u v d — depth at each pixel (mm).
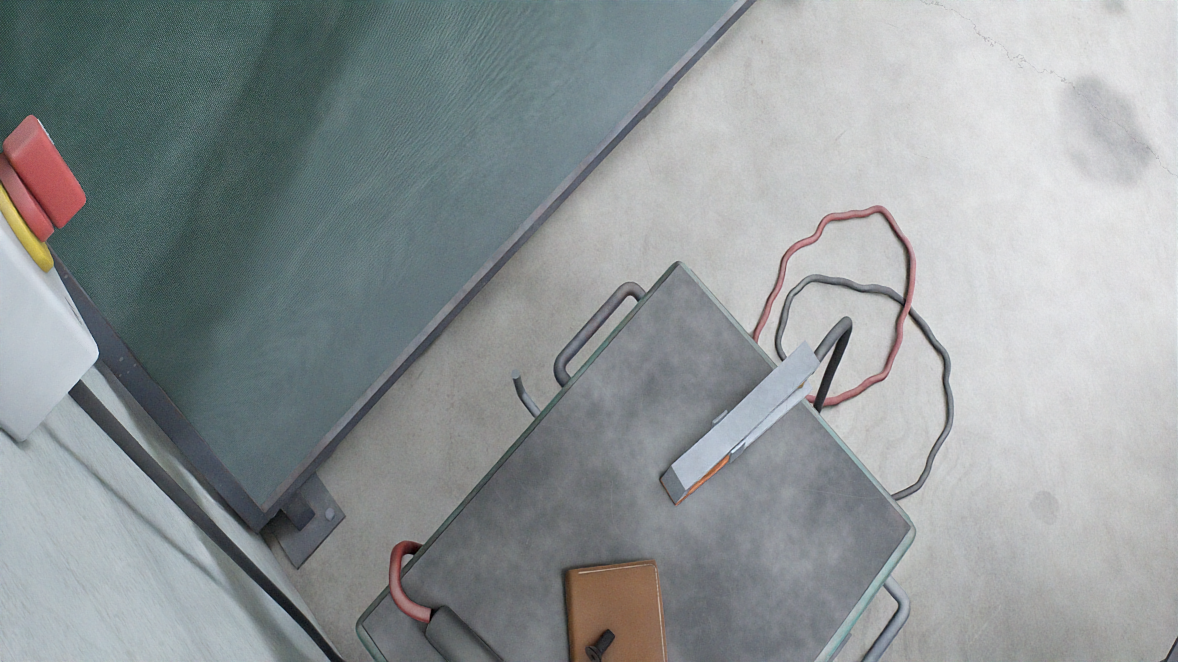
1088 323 1981
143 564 713
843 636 1022
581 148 1809
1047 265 2025
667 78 1898
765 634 1012
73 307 576
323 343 1506
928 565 1823
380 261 1504
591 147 1838
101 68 899
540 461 1074
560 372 1171
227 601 982
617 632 997
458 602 1025
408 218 1497
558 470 1071
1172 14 2251
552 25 1500
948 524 1848
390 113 1315
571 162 1810
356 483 1882
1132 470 1876
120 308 1105
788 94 2160
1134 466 1878
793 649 1007
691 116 2141
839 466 1070
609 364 1110
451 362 1962
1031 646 1768
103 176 976
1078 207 2071
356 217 1390
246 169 1153
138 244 1074
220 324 1277
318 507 1860
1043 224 2057
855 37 2211
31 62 827
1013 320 1984
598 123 1804
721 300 2002
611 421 1089
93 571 563
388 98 1294
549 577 1033
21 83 830
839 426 1915
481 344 1974
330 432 1672
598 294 2007
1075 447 1894
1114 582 1802
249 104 1096
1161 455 1884
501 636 1013
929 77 2177
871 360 1958
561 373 1170
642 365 1109
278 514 1855
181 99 1008
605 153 1864
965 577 1814
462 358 1964
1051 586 1804
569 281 2017
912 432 1909
